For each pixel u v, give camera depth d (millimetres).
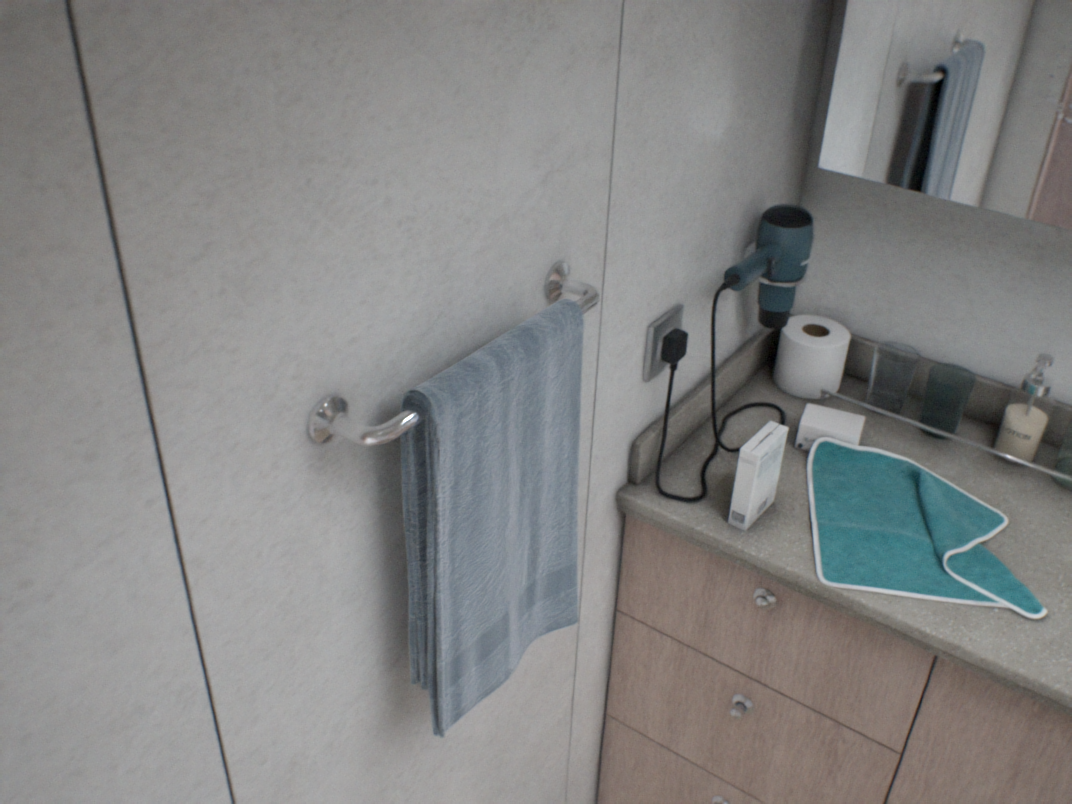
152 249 669
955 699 1282
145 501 738
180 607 805
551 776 1626
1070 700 1151
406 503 948
